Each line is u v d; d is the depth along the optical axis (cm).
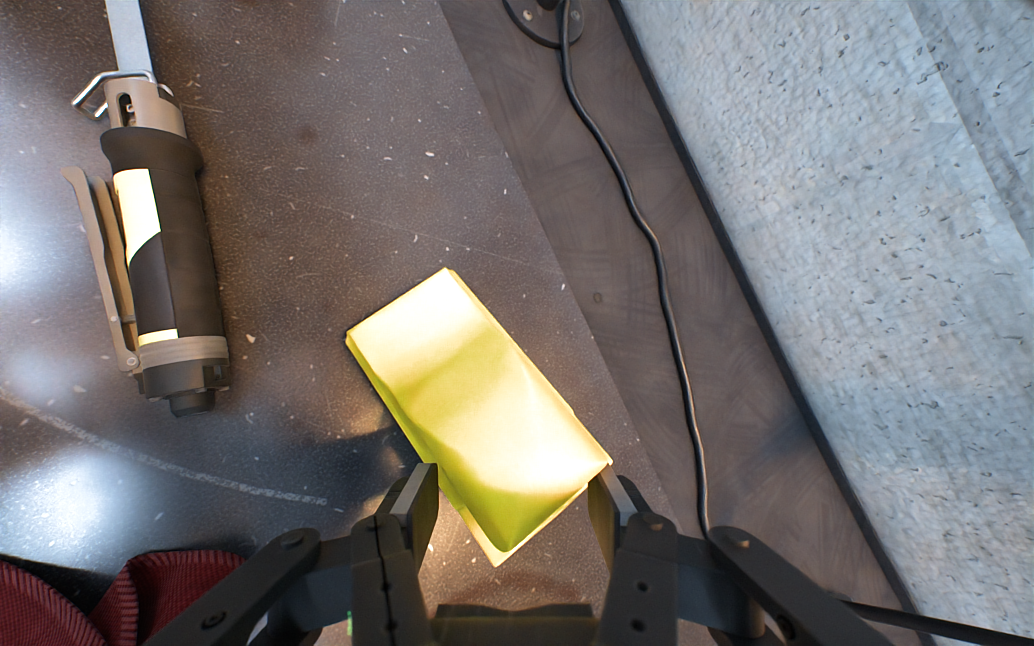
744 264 35.5
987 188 23.1
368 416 21.0
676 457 29.1
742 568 8.3
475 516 13.1
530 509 11.3
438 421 13.5
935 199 24.6
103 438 16.8
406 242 23.7
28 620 14.7
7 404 16.0
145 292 16.3
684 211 35.0
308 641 9.1
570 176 30.4
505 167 27.8
